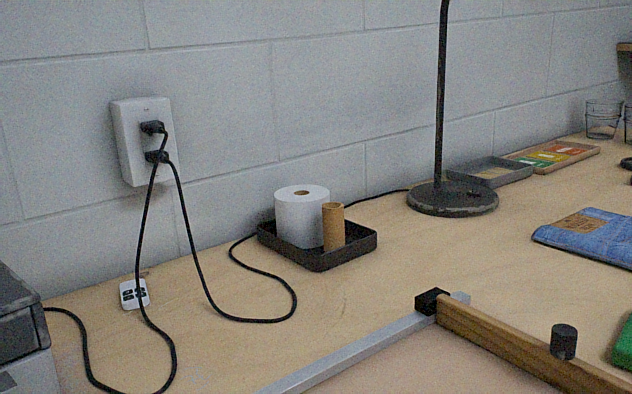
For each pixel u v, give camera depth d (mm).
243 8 847
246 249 892
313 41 937
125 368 610
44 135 723
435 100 1157
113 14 738
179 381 583
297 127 960
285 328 666
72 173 755
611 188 1079
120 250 822
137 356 630
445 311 618
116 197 799
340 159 1038
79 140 750
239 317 686
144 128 731
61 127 733
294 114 950
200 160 864
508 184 1134
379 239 902
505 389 525
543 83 1376
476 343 591
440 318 627
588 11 1416
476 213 974
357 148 1058
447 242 879
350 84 1009
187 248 888
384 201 1075
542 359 527
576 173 1179
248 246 903
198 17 808
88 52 730
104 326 695
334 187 1046
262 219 963
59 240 766
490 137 1301
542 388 524
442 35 965
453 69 1166
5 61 677
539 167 1179
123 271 833
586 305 684
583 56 1454
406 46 1069
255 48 875
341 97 1003
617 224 882
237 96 876
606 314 663
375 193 1117
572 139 1449
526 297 709
